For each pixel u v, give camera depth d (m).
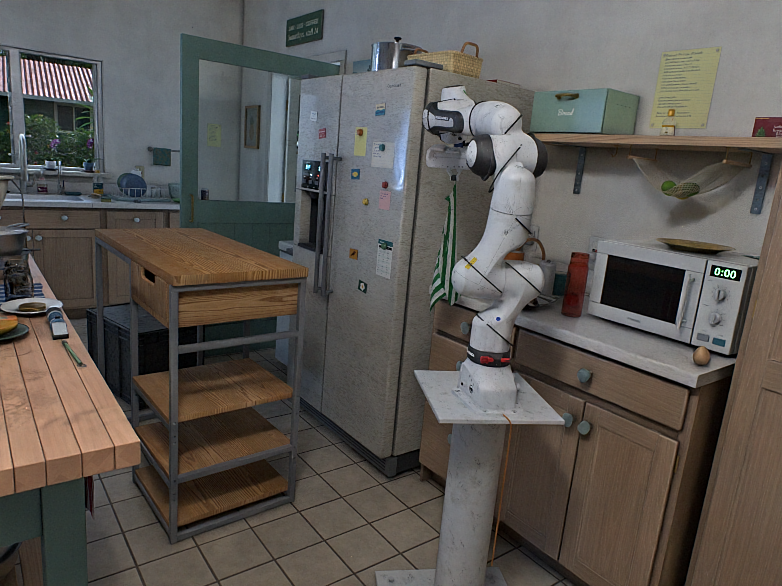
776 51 1.854
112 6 4.530
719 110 2.003
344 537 2.133
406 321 2.381
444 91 1.848
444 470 2.363
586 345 1.757
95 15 4.475
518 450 2.043
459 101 1.787
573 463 1.850
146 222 4.470
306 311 2.920
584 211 2.462
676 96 2.118
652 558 1.651
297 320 2.156
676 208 2.145
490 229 1.463
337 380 2.715
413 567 2.007
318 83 2.682
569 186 2.515
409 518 2.282
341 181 2.575
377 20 3.556
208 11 4.967
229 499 2.195
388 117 2.268
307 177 2.821
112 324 3.078
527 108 2.526
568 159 2.510
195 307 1.900
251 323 3.956
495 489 1.631
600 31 2.349
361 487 2.469
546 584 1.980
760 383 1.492
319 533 2.145
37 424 0.976
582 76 2.429
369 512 2.299
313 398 2.919
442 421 1.424
